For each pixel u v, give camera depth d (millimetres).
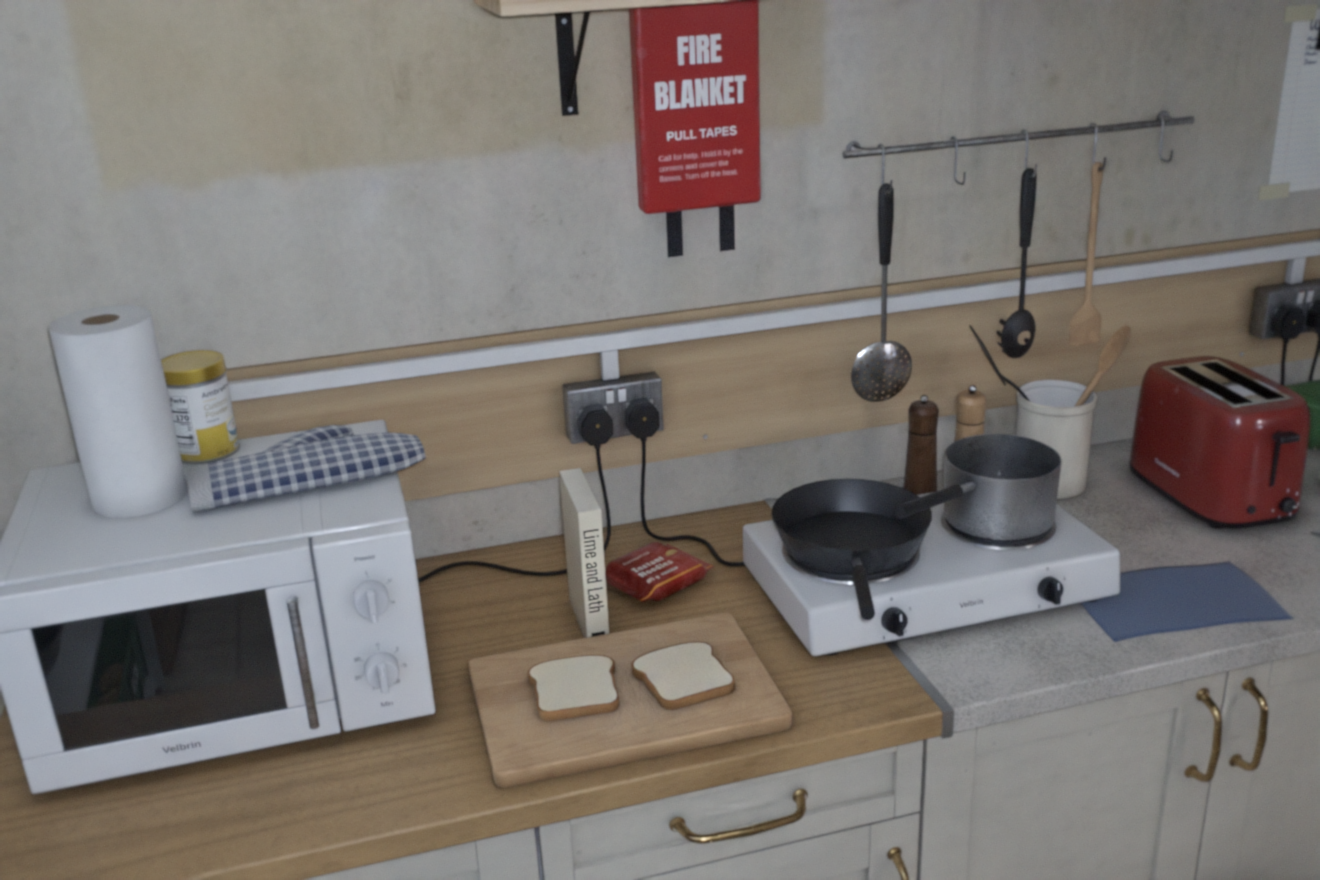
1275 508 1943
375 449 1617
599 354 1925
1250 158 2142
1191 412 1959
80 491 1601
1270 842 1906
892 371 2016
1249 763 1771
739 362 1997
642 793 1475
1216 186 2144
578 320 1909
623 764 1491
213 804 1453
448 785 1468
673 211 1849
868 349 1995
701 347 1969
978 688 1602
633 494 2045
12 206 1634
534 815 1443
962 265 2061
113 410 1474
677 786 1486
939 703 1575
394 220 1778
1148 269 2132
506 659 1664
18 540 1483
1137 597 1784
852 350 2047
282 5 1637
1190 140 2096
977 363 2123
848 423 2095
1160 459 2048
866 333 2042
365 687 1530
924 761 1642
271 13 1637
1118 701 1695
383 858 1406
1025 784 1714
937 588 1691
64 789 1488
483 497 1973
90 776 1471
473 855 1489
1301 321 2204
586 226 1859
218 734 1498
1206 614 1737
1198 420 1944
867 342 2049
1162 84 2042
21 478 1764
